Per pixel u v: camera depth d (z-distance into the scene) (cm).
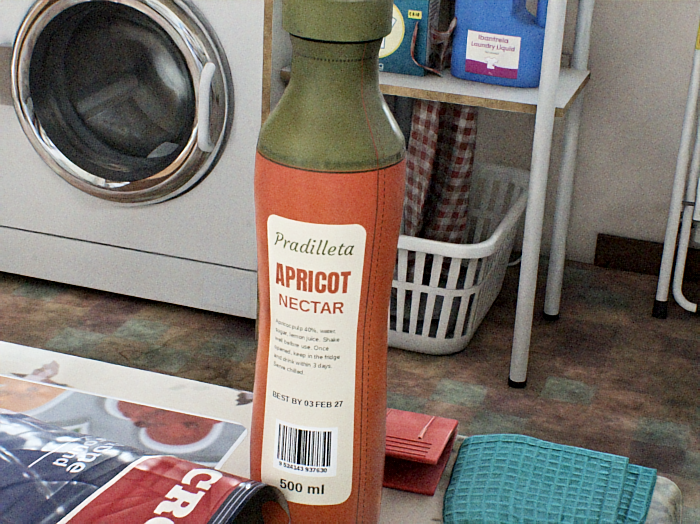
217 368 253.5
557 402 247.6
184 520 59.9
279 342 60.5
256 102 253.4
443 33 245.7
